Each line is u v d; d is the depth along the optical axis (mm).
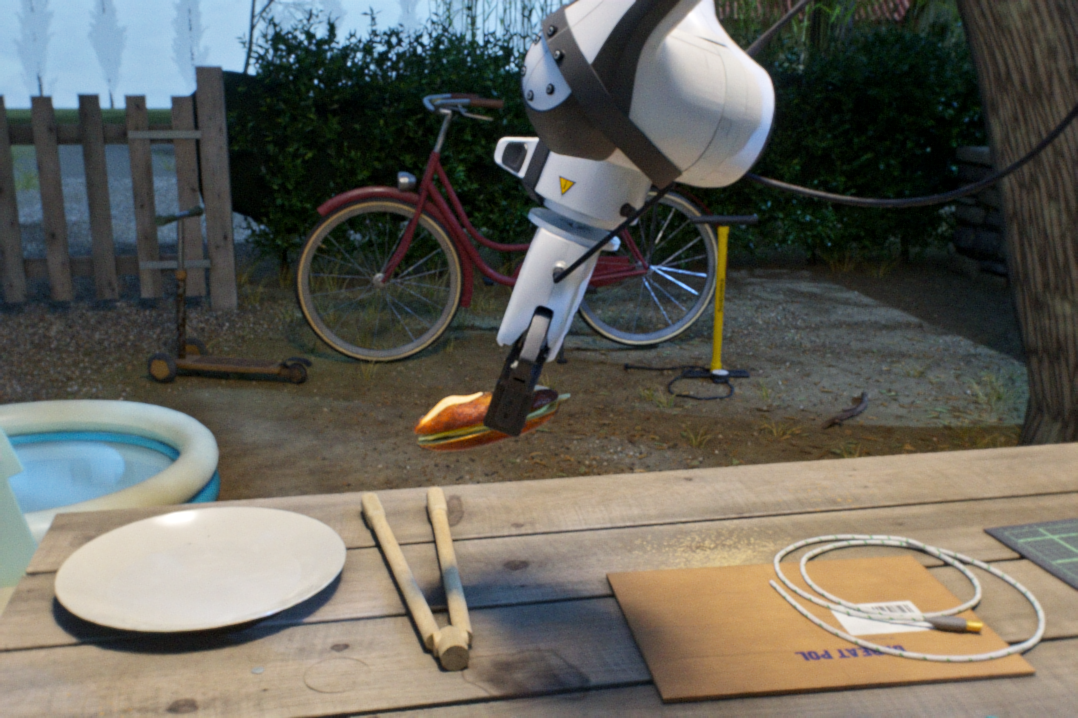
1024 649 901
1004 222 3178
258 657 889
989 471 1303
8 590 2445
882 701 835
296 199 5709
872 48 6464
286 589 993
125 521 1145
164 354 4188
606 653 899
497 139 6075
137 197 5147
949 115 6403
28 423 3334
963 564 1072
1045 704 833
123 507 2656
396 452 3498
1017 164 665
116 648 901
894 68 6173
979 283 6223
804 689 843
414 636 923
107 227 5155
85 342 4798
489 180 6120
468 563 1056
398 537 1112
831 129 6358
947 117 6343
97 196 5111
